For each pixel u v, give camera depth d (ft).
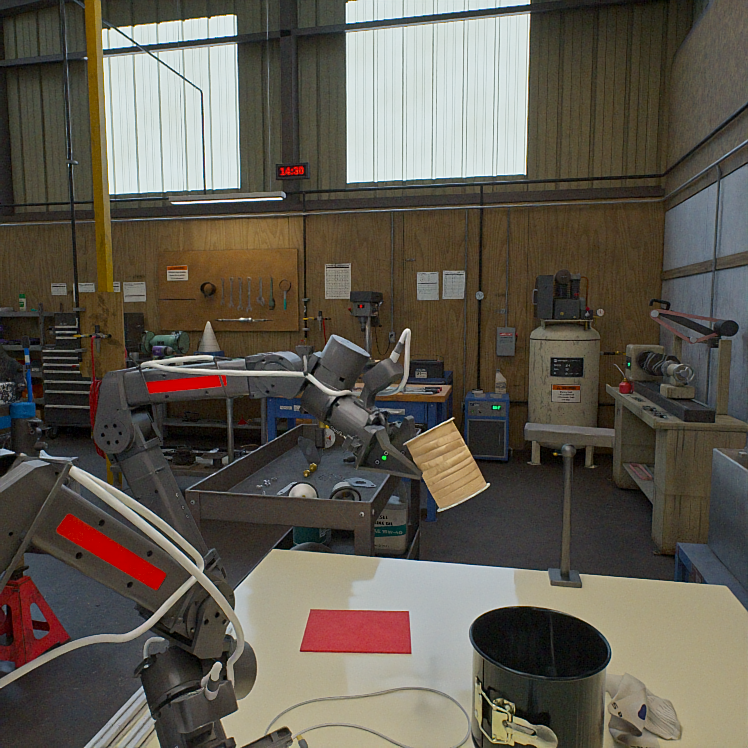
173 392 2.868
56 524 1.593
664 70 18.794
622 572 10.818
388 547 7.369
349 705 2.790
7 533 1.448
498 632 2.761
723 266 13.402
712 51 14.432
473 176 20.251
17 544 1.467
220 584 2.023
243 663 2.139
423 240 20.161
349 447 2.501
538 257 19.435
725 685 2.932
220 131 21.985
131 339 21.776
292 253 21.084
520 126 19.772
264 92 21.582
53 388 21.937
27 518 1.482
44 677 7.759
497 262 19.722
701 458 11.185
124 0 22.259
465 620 3.551
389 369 2.627
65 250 23.080
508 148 19.919
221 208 21.568
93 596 9.956
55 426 22.232
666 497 11.384
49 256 23.254
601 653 2.520
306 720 2.688
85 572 1.678
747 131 12.240
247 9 21.314
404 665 3.103
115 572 1.734
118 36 22.467
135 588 1.788
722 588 3.951
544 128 19.622
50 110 23.369
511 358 19.932
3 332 24.043
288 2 20.329
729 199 13.254
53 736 6.683
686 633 3.403
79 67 22.911
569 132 19.477
